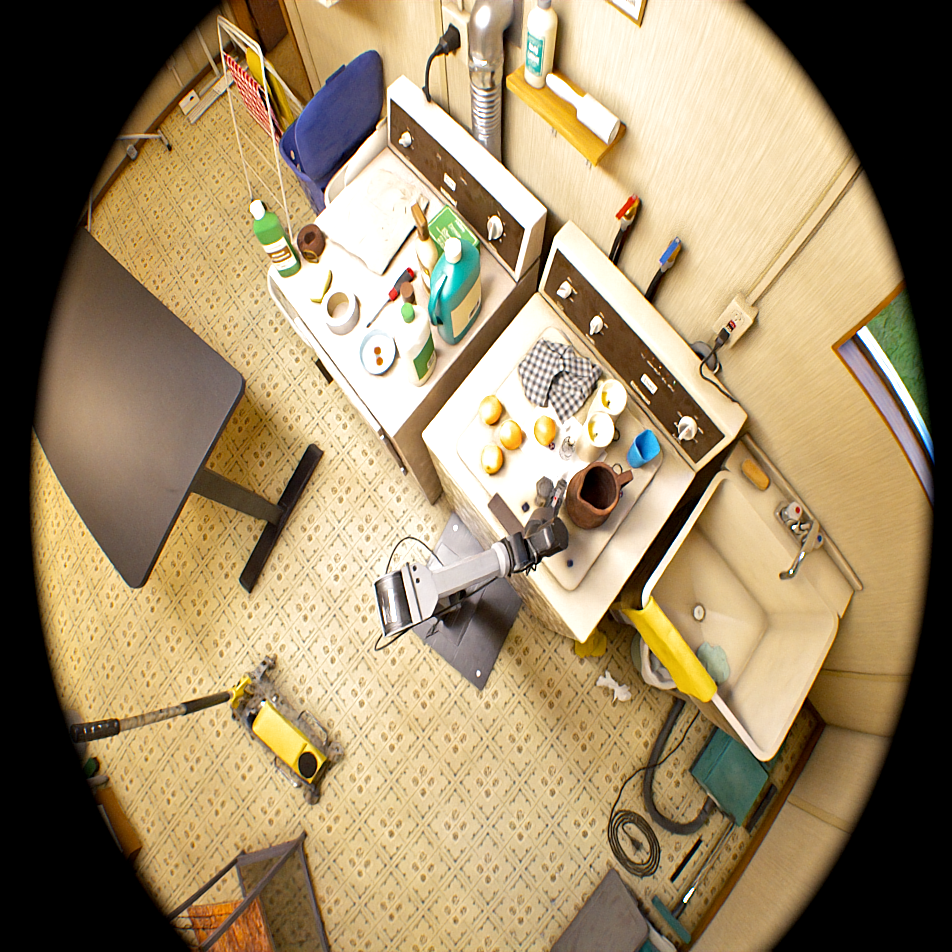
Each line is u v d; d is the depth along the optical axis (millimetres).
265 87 1660
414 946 1764
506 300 1331
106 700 1967
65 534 2136
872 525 1012
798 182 713
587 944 1630
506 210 1193
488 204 1232
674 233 1051
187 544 2116
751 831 1818
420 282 1321
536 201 1177
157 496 1285
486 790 1890
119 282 1445
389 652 2008
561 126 966
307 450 2151
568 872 1816
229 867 1696
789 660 1272
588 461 1172
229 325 2342
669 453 1209
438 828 1863
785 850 1593
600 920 1666
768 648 1403
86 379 1373
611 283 1125
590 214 1258
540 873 1818
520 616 2028
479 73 1071
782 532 1230
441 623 1107
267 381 2271
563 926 1771
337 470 2173
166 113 2687
